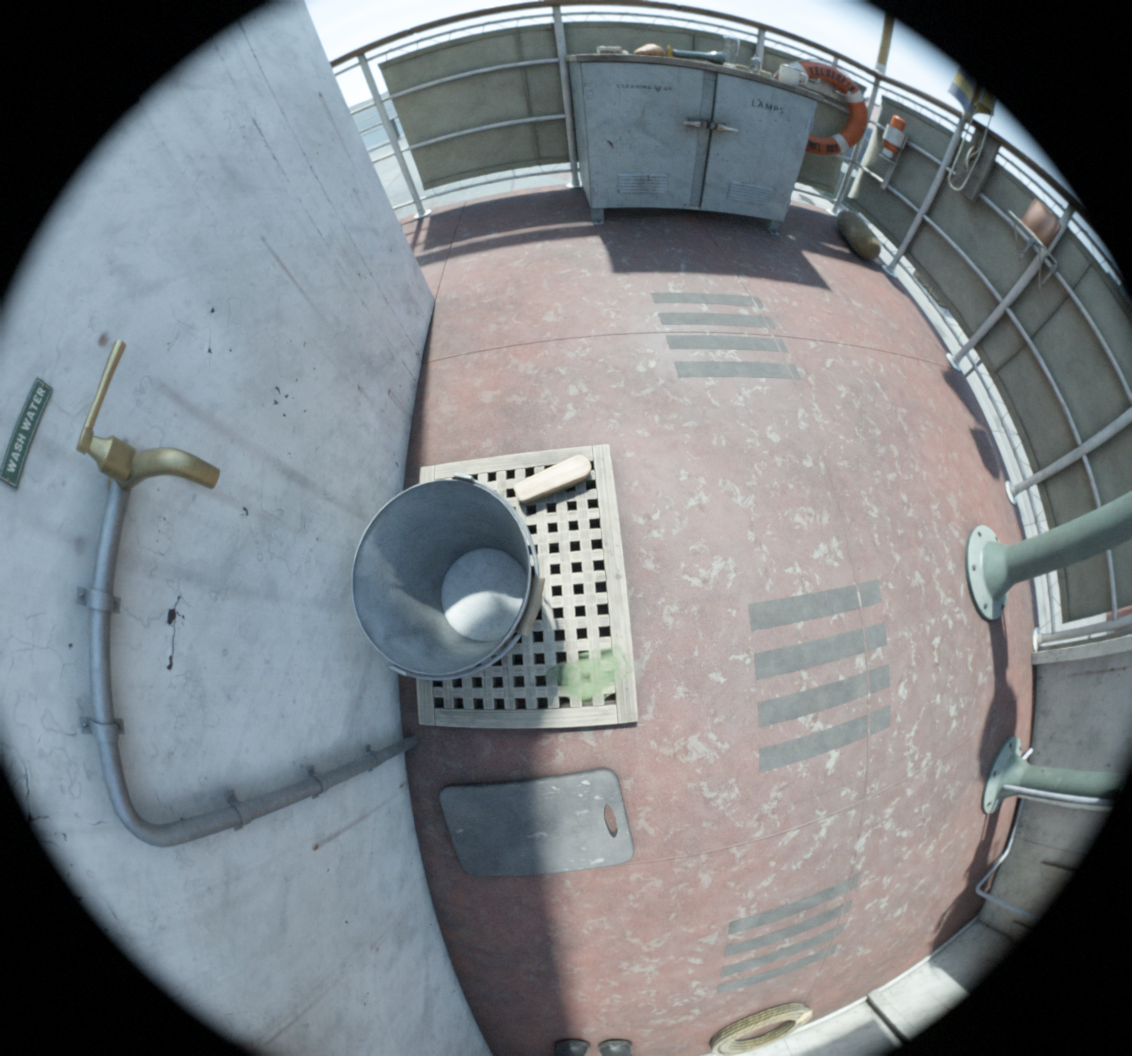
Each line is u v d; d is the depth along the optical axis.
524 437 0.879
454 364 0.977
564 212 1.225
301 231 0.391
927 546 0.698
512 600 0.716
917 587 0.673
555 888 0.567
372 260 0.655
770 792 0.592
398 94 0.642
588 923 0.526
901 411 0.819
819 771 0.588
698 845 0.574
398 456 0.853
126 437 0.174
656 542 0.777
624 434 0.858
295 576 0.469
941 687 0.582
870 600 0.684
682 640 0.714
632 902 0.539
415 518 0.582
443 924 0.533
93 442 0.106
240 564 0.358
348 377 0.626
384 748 0.578
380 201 0.624
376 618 0.510
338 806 0.427
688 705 0.674
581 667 0.677
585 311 0.996
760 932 0.452
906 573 0.688
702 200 1.020
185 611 0.256
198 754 0.216
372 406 0.727
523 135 1.023
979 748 0.482
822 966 0.333
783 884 0.500
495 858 0.578
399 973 0.308
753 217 1.169
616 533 0.747
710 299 0.983
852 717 0.613
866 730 0.596
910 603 0.665
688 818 0.598
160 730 0.176
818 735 0.615
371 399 0.722
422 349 0.999
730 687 0.675
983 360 0.693
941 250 0.662
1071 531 0.270
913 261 0.861
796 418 0.836
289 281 0.403
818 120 0.669
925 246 0.741
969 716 0.530
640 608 0.741
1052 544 0.342
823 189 1.096
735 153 0.768
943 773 0.498
